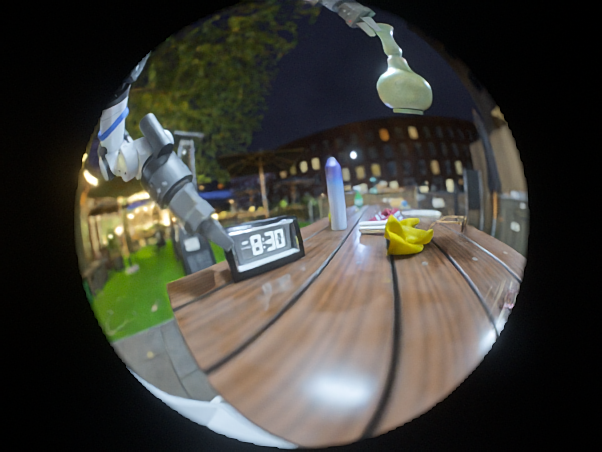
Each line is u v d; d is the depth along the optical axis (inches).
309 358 2.91
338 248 13.57
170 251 120.49
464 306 2.00
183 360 12.29
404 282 5.70
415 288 4.89
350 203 116.39
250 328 4.35
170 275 60.41
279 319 4.96
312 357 2.94
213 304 5.72
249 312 5.40
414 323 3.01
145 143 3.62
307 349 3.31
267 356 3.00
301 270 9.59
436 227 12.94
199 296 6.27
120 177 39.08
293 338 3.87
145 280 45.62
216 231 7.30
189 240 52.93
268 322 4.86
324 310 5.26
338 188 19.60
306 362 2.76
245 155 117.04
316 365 2.60
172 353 12.39
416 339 2.29
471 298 1.99
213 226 7.18
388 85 6.33
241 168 146.02
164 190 5.02
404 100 6.49
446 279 4.25
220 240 7.47
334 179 19.44
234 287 7.67
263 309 5.66
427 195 179.95
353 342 3.27
